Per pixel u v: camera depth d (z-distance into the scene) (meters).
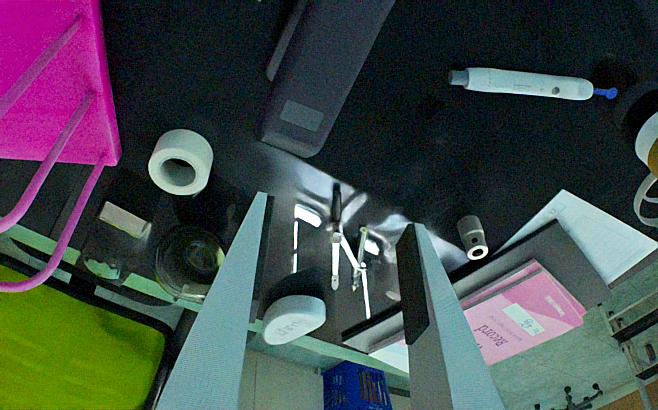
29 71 0.184
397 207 0.401
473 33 0.280
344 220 0.411
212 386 0.070
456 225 0.423
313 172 0.366
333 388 2.466
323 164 0.361
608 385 3.086
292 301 0.481
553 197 0.400
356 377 2.196
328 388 2.280
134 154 0.341
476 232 0.399
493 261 0.456
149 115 0.316
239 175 0.365
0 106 0.162
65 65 0.259
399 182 0.379
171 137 0.319
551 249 0.447
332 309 0.523
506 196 0.397
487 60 0.295
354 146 0.349
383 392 2.474
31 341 0.820
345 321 0.545
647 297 1.835
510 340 0.572
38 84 0.267
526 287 0.476
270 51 0.286
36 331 0.834
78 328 0.908
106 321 0.964
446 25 0.276
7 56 0.247
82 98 0.280
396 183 0.380
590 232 0.440
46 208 0.379
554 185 0.389
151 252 0.432
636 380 2.002
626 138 0.349
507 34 0.280
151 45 0.275
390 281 0.486
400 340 0.548
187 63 0.287
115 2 0.249
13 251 1.545
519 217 0.419
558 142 0.351
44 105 0.280
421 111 0.327
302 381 2.183
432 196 0.393
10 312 0.800
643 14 0.262
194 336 0.076
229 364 0.074
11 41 0.240
